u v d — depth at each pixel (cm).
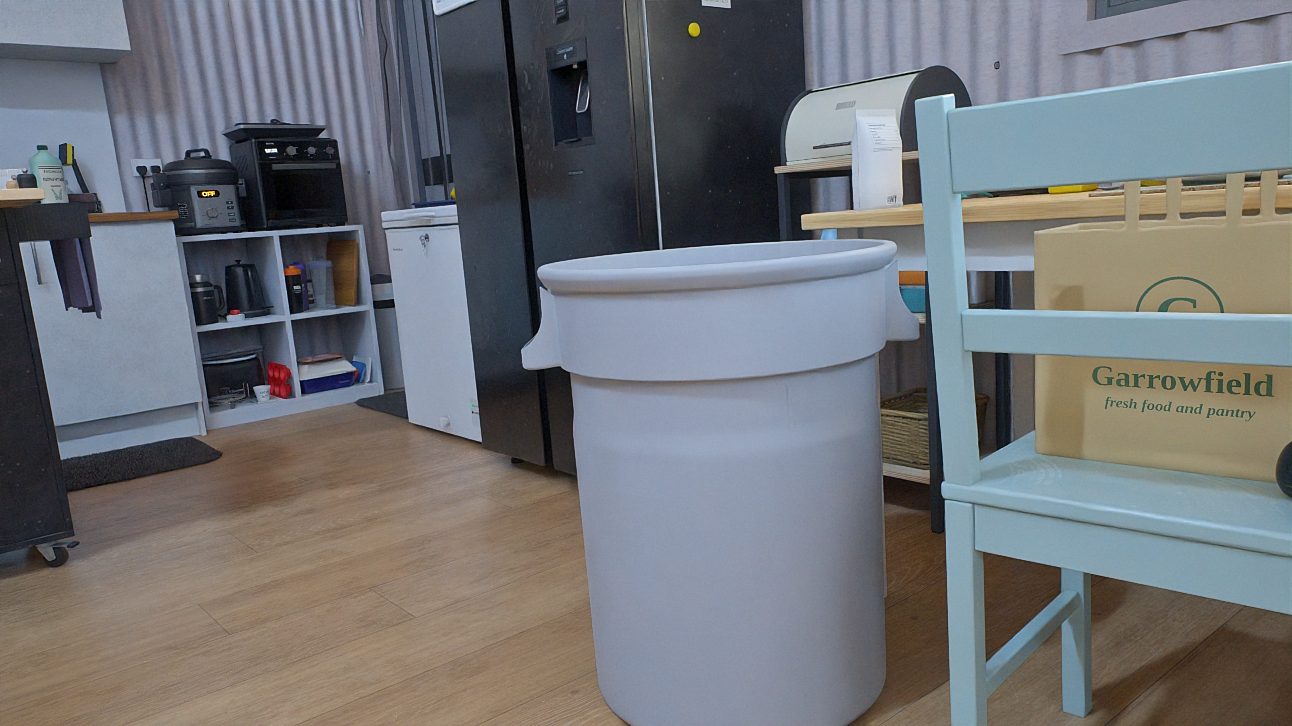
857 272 127.6
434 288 336.6
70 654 187.0
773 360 123.6
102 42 364.6
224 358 425.0
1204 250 99.9
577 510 251.0
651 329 124.4
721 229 241.8
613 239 232.4
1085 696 138.3
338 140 458.4
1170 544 92.9
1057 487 102.7
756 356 123.1
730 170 242.2
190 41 413.2
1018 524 103.0
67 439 357.7
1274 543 86.5
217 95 421.7
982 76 222.6
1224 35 185.0
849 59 249.9
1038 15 210.4
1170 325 87.5
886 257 131.9
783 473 127.7
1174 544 92.7
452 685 161.7
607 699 148.0
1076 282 109.1
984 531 105.8
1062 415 112.8
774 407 126.4
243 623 194.7
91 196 377.1
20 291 226.3
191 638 189.5
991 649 160.6
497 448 294.7
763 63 246.6
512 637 178.2
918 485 251.1
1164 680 147.7
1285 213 119.7
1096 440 110.7
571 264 156.9
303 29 444.6
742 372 123.3
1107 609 172.6
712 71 235.3
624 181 225.5
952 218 98.0
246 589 213.2
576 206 241.9
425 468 305.9
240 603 205.3
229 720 156.4
